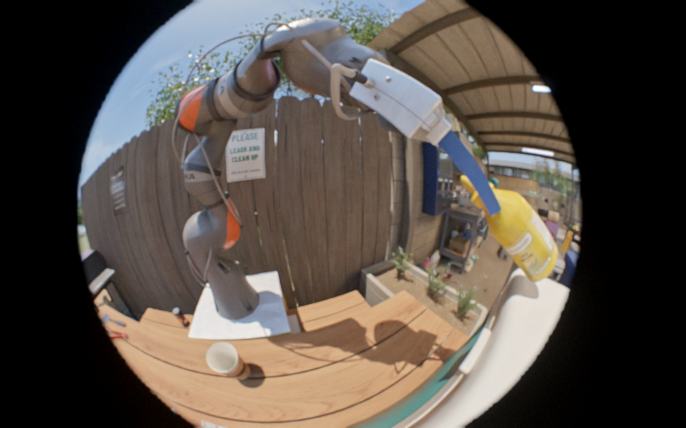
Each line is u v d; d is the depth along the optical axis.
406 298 0.459
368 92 0.095
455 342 0.196
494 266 1.131
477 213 1.079
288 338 0.324
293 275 0.952
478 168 0.078
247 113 0.234
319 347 0.298
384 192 1.099
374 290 0.920
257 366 0.204
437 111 0.075
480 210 1.164
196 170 0.278
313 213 0.913
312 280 1.019
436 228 1.606
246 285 0.491
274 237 0.850
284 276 0.928
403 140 1.079
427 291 0.777
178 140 0.467
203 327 0.298
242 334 0.336
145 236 0.433
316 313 0.742
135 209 0.360
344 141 0.887
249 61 0.114
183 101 0.153
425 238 1.524
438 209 1.240
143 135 0.282
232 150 0.642
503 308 0.056
